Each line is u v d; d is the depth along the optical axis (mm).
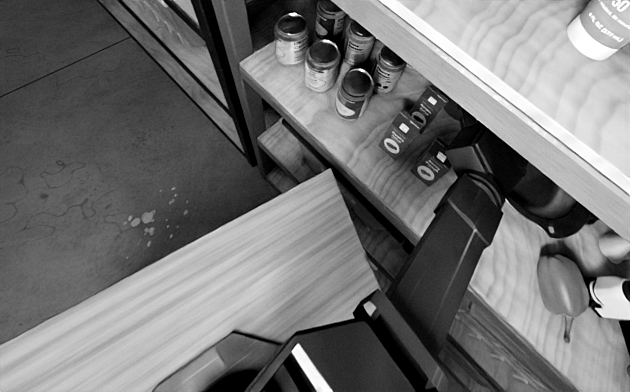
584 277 587
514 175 311
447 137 689
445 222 245
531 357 528
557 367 494
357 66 724
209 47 732
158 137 1375
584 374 497
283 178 1326
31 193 1154
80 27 1578
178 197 1265
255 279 464
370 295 191
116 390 370
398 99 714
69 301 1020
